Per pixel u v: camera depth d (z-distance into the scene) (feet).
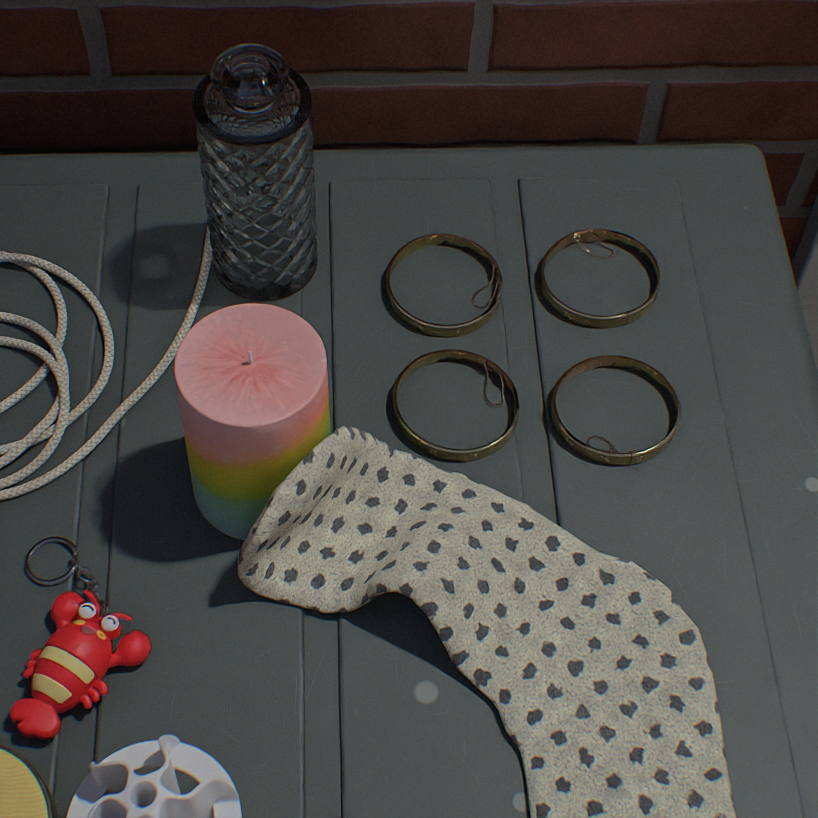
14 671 2.188
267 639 2.227
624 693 2.166
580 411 2.475
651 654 2.202
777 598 2.299
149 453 2.407
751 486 2.412
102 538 2.328
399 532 2.291
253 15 2.764
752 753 2.145
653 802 2.075
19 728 2.103
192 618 2.244
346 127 3.014
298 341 2.133
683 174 2.798
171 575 2.284
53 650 2.131
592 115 3.017
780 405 2.504
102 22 2.762
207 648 2.216
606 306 2.602
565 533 2.319
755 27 2.843
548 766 2.101
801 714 2.192
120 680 2.184
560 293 2.616
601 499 2.380
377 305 2.591
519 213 2.733
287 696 2.177
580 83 2.943
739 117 3.041
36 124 2.969
